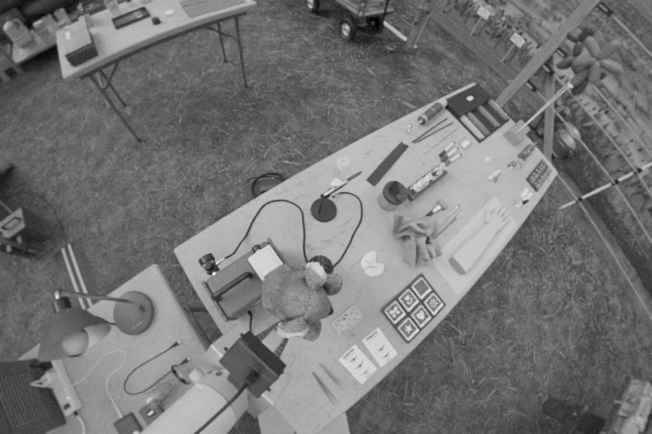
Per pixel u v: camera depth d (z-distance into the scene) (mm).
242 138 1815
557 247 1986
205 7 1258
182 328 700
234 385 289
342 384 723
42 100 1638
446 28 2960
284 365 290
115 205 1478
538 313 1723
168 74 1934
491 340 1590
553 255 1945
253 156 1777
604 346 1721
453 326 1582
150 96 1824
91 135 1615
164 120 1765
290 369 716
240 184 1686
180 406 239
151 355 653
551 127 1864
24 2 1570
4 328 1049
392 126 1115
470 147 1163
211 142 1762
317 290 452
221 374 297
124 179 1550
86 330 449
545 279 1843
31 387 477
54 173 1458
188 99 1868
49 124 1578
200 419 233
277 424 1215
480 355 1541
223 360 273
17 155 1435
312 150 1875
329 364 739
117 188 1520
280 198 904
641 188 2461
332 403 692
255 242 834
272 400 311
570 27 1281
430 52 2658
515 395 1471
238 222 848
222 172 1695
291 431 1213
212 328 1350
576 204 2147
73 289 1238
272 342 735
